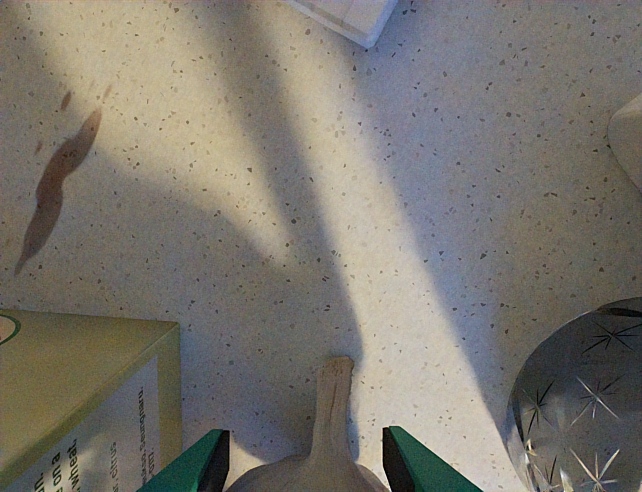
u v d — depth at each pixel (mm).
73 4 133
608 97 122
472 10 122
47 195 144
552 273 131
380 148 130
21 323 138
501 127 126
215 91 133
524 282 132
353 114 129
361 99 129
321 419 125
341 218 135
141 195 141
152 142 137
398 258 135
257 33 129
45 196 144
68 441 92
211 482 105
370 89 128
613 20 118
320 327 142
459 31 123
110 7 132
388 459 122
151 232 142
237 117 133
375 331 140
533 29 121
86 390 100
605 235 128
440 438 144
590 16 119
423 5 123
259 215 138
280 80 130
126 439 115
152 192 140
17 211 146
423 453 112
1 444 80
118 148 139
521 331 135
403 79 126
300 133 132
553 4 119
